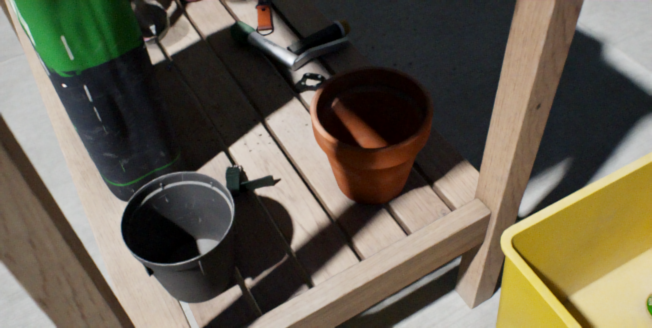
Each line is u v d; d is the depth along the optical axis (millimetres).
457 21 1482
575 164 1172
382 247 791
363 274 744
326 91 797
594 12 1477
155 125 790
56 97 1015
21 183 378
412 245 767
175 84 1021
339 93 823
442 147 899
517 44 615
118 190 833
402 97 815
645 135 1211
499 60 1381
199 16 1143
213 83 1018
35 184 394
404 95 815
